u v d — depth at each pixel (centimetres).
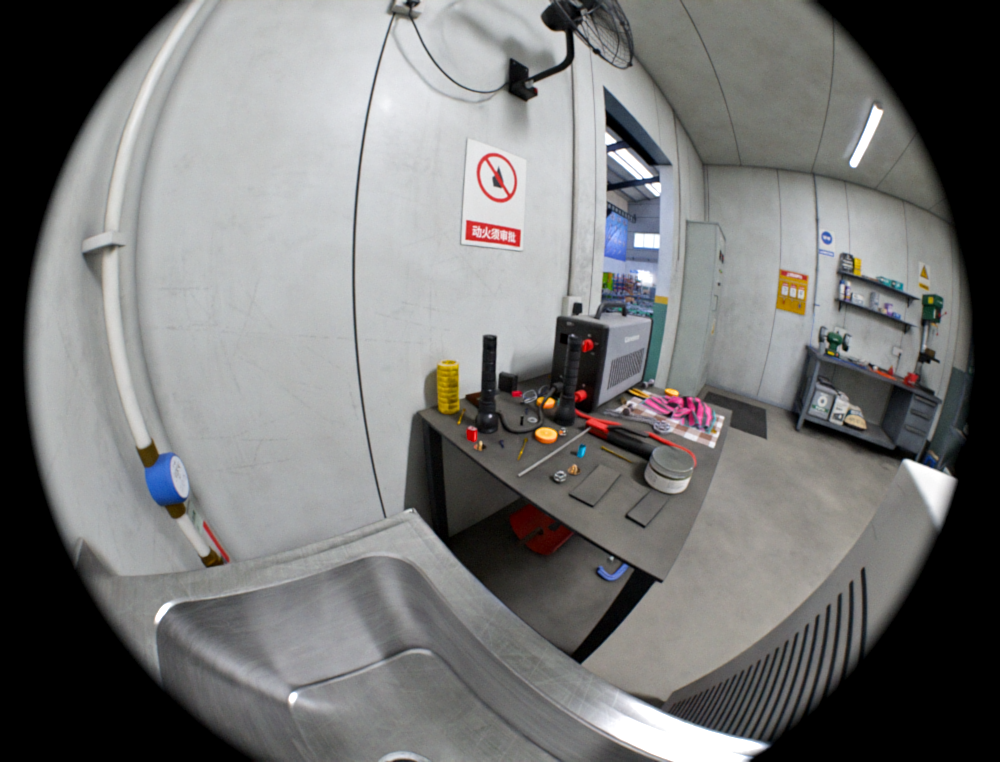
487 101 66.1
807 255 187.8
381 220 59.1
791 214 190.9
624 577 72.7
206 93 19.8
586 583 72.4
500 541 91.6
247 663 10.6
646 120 135.5
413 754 9.7
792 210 188.3
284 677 13.9
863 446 122.3
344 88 41.2
